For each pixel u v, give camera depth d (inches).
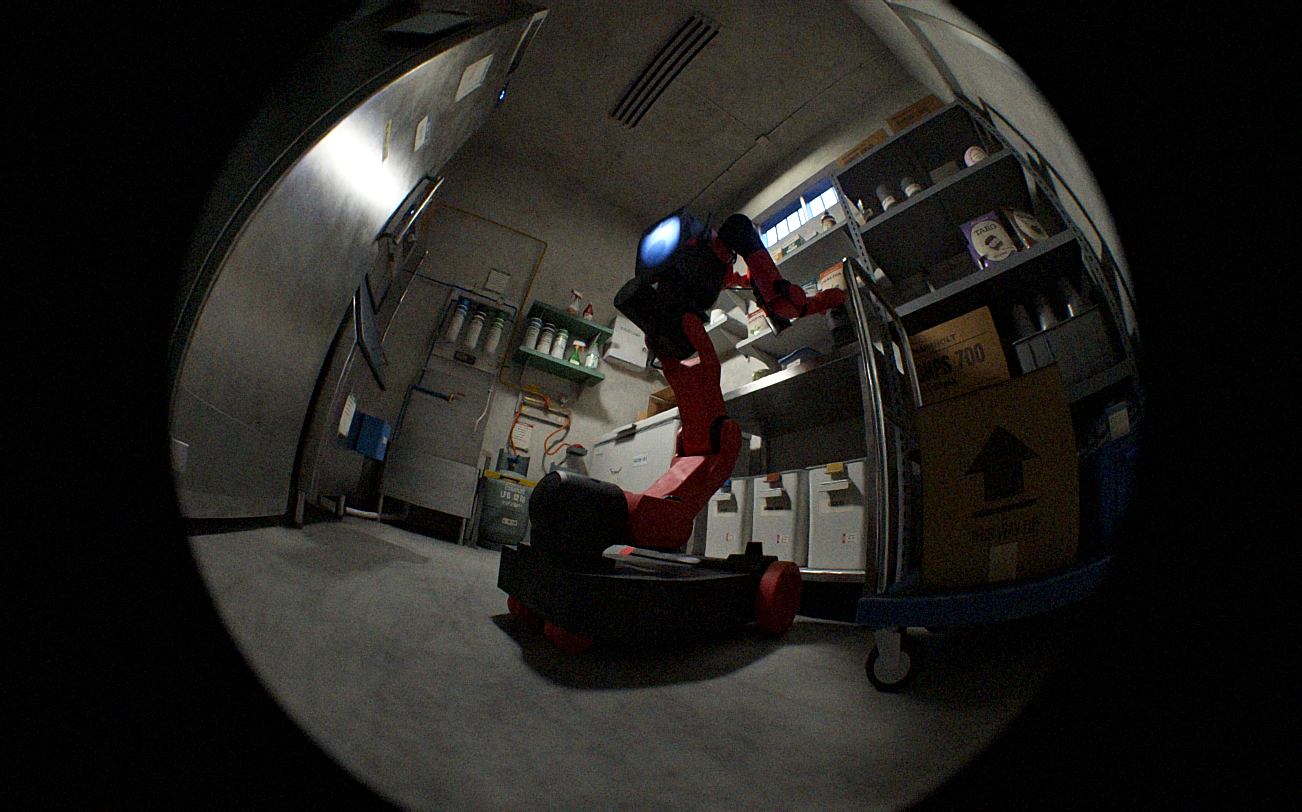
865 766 5.33
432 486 58.60
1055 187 16.35
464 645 16.15
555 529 24.30
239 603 4.32
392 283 52.33
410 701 7.70
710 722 11.65
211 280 5.56
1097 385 11.88
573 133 97.28
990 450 13.10
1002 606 8.08
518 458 81.20
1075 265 16.79
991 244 26.79
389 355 72.17
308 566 15.32
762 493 47.46
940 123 33.03
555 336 94.68
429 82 19.45
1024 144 18.51
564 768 6.81
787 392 51.43
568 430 95.12
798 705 12.63
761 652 22.78
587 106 86.96
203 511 5.47
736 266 105.60
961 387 29.45
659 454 66.69
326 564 18.11
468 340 81.00
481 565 45.28
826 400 52.36
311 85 8.37
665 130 94.82
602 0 49.51
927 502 15.75
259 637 3.84
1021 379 12.07
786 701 13.37
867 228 44.50
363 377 36.89
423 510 68.28
